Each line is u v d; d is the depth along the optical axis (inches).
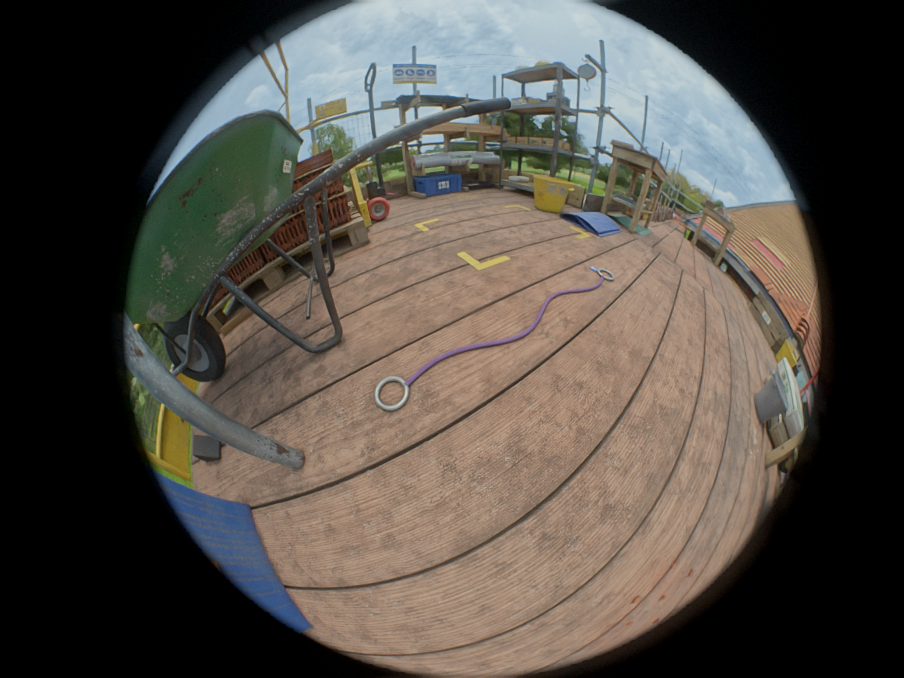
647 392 14.69
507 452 12.70
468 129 49.94
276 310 23.82
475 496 10.59
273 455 7.60
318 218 27.83
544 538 8.00
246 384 14.42
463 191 70.46
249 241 7.81
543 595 4.33
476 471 11.82
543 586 5.00
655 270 31.99
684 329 20.20
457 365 17.72
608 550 6.00
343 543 6.73
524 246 33.78
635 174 49.58
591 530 7.70
